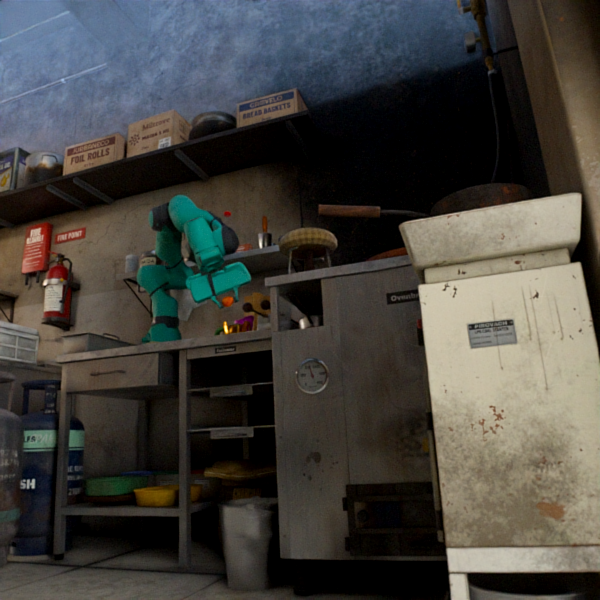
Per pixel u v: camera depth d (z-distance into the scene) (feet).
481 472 2.490
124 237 9.915
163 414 8.725
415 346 4.722
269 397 7.879
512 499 2.415
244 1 10.335
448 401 2.620
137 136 9.108
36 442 7.109
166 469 8.467
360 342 4.905
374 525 4.422
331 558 4.530
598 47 2.743
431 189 8.060
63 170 9.477
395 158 8.390
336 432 4.781
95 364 6.970
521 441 2.462
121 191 9.883
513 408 2.509
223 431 6.156
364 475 4.605
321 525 4.627
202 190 9.547
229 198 9.301
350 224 8.385
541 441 2.432
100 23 10.459
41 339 10.033
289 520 4.734
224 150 8.710
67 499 7.165
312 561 5.944
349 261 8.241
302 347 5.089
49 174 9.666
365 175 8.500
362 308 4.976
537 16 2.986
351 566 5.600
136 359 6.763
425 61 8.622
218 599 4.604
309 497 4.723
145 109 10.535
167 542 7.581
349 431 4.743
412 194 8.147
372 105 8.765
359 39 9.174
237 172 9.376
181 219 6.395
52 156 9.657
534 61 3.317
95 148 9.359
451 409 2.606
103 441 9.004
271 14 10.008
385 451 4.593
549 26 2.869
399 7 9.052
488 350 2.612
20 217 10.698
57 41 12.089
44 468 7.063
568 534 2.302
